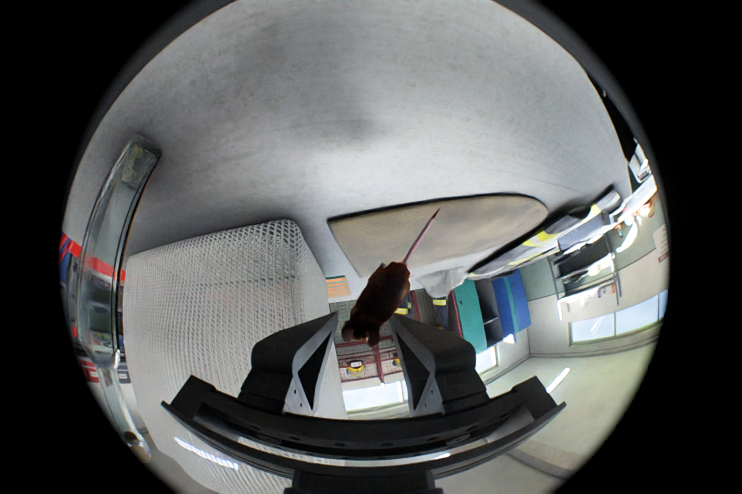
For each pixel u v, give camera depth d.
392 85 0.066
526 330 2.839
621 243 0.759
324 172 0.118
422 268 0.461
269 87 0.055
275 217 0.155
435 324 2.832
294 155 0.099
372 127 0.090
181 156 0.066
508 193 0.169
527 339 2.766
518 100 0.063
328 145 0.097
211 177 0.092
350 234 0.198
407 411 2.295
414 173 0.132
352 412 2.324
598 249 1.245
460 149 0.109
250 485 0.051
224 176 0.096
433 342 0.073
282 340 0.073
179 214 0.110
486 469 0.590
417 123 0.089
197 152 0.070
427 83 0.064
